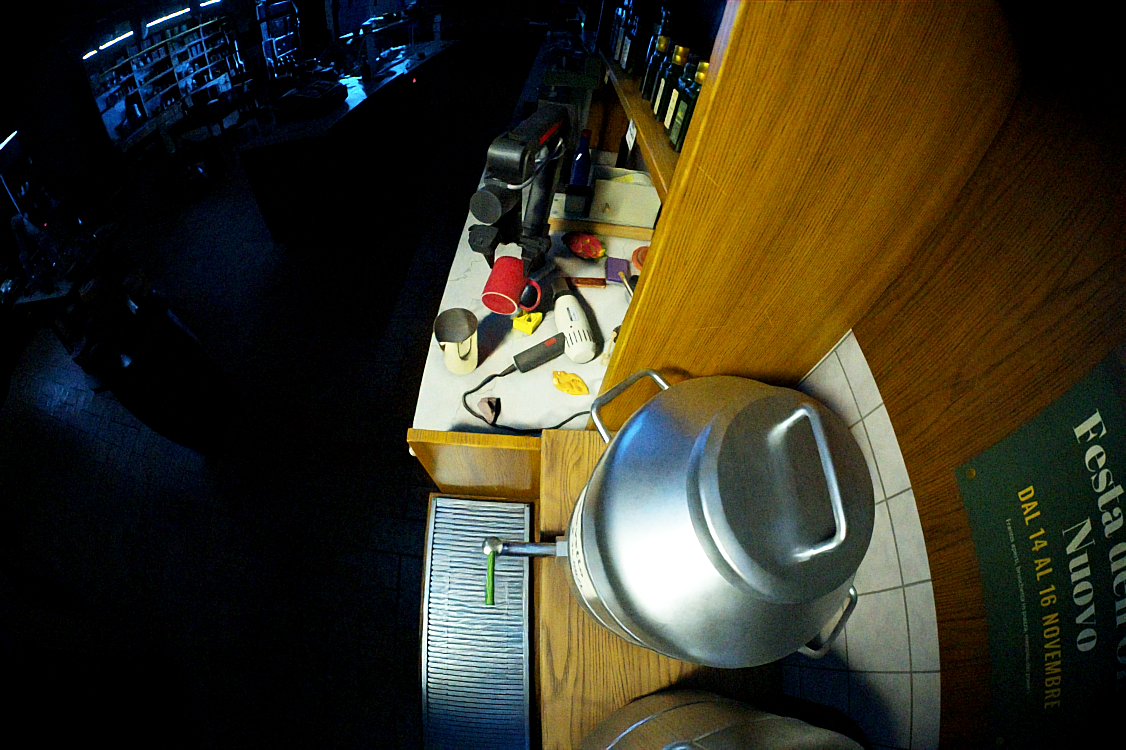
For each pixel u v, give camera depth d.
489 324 0.892
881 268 0.308
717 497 0.221
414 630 1.157
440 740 0.496
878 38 0.131
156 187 2.256
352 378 1.729
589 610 0.396
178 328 1.062
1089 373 0.094
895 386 0.319
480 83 4.668
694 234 0.293
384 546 1.324
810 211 0.263
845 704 0.259
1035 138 0.109
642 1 0.950
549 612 0.436
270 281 2.011
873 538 0.316
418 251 2.298
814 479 0.233
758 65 0.171
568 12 4.375
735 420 0.255
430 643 0.626
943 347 0.255
